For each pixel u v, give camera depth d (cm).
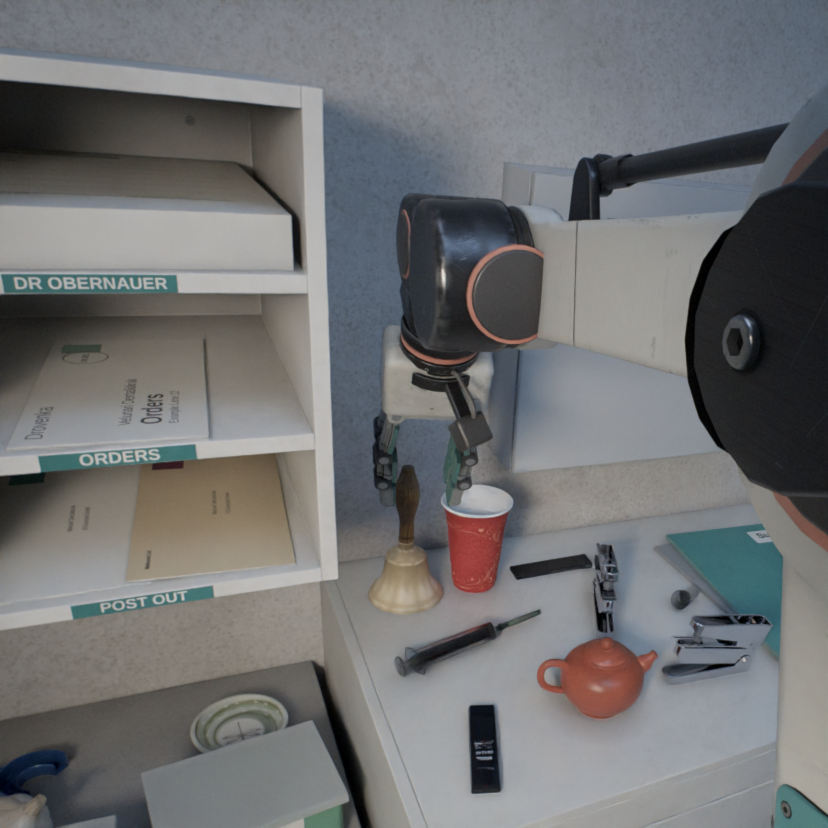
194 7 64.9
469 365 62.8
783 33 92.3
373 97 74.6
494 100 80.1
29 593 50.7
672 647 87.1
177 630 88.5
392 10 72.2
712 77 90.5
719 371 13.8
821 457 11.6
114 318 70.3
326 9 69.6
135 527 59.1
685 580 100.1
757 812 80.2
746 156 35.2
